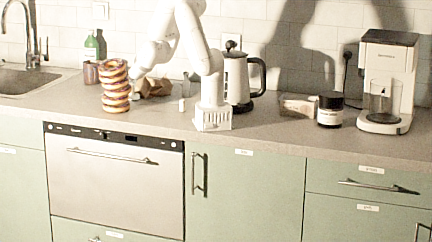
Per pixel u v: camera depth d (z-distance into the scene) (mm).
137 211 2820
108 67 2760
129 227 2857
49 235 3024
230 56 2745
